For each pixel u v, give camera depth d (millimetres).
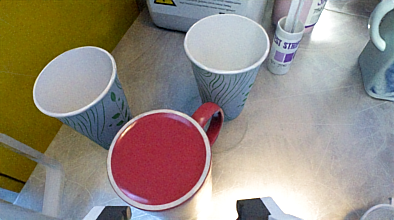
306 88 309
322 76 318
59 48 344
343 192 238
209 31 239
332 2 379
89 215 81
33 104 325
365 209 228
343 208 230
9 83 280
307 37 359
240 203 88
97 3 395
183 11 334
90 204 247
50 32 320
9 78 279
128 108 252
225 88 216
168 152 172
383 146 261
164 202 153
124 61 353
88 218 79
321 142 269
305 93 305
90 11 385
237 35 243
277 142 273
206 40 246
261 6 303
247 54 252
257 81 319
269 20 384
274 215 77
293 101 300
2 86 272
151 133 181
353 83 310
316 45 349
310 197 239
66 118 186
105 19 428
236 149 271
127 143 178
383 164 250
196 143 175
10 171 311
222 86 213
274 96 305
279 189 245
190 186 158
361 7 366
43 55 320
